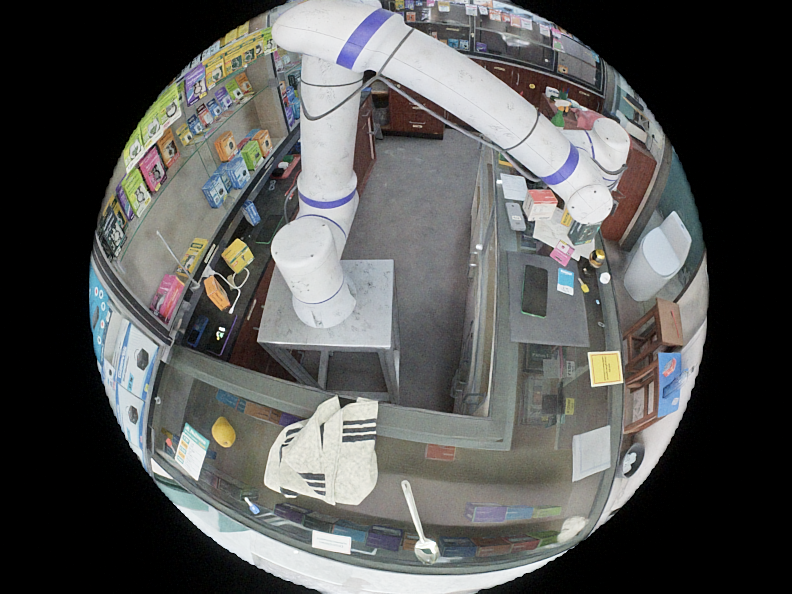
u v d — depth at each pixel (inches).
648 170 57.54
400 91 15.53
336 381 65.84
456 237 85.93
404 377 66.01
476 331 50.67
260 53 30.37
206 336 38.88
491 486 23.11
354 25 10.90
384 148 110.83
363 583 41.96
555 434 25.13
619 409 25.35
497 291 33.81
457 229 87.51
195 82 20.93
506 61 83.88
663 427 37.75
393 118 106.74
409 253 83.40
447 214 90.75
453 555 19.27
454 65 13.34
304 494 22.30
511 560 17.75
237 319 40.28
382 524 21.61
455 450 25.28
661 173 52.55
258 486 23.13
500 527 20.58
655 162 53.44
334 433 25.43
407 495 23.05
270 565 44.80
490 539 19.93
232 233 49.23
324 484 22.70
